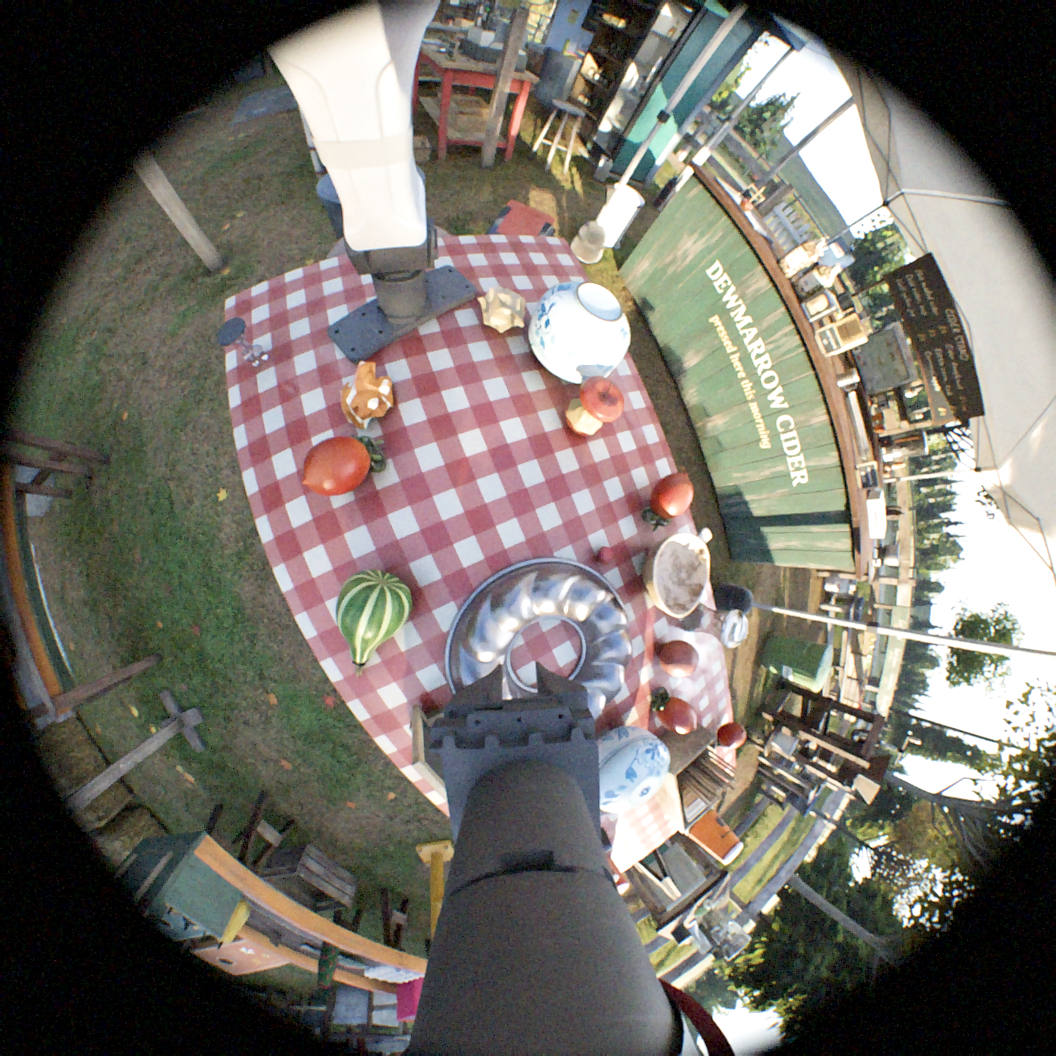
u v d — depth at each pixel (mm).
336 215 428
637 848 378
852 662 2257
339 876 686
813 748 1522
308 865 592
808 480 1059
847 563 976
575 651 321
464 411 275
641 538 358
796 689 1983
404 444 253
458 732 97
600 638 303
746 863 1590
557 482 314
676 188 1476
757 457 1286
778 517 1299
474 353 278
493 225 670
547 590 263
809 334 729
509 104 1109
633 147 1191
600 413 261
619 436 347
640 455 360
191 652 611
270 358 190
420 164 912
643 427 363
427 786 248
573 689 128
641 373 1480
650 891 1213
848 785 1094
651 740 280
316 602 219
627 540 349
